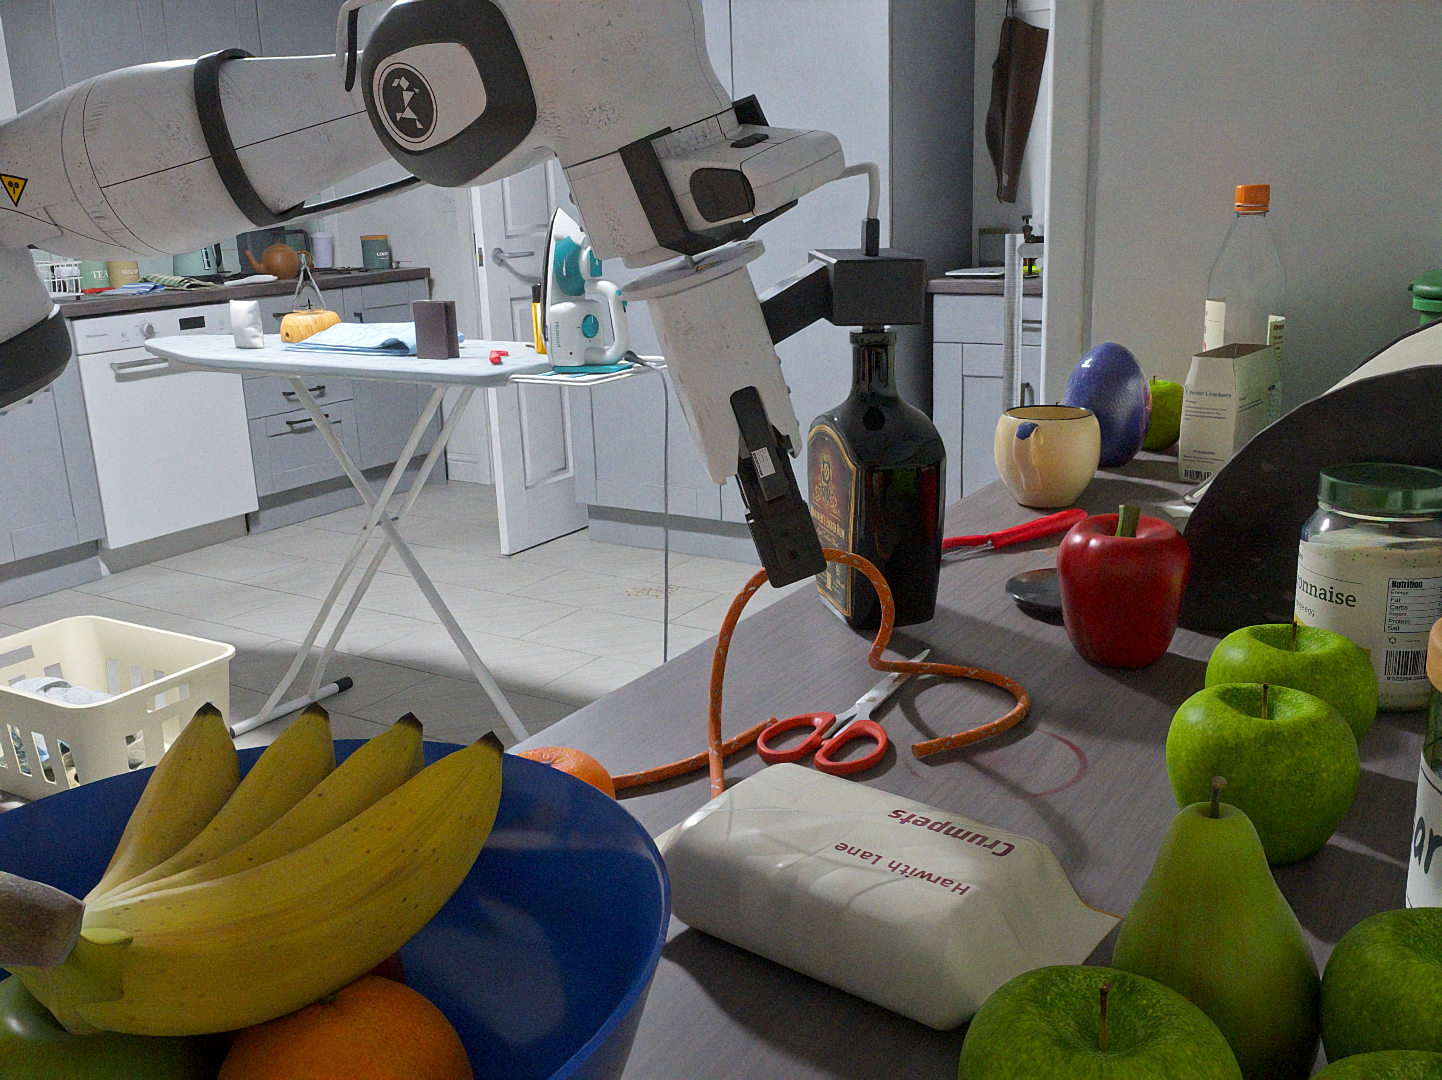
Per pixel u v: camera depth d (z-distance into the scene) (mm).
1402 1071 342
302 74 770
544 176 4398
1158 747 702
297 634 3755
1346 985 395
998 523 1158
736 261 627
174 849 401
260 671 3474
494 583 4169
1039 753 700
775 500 668
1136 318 1518
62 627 3074
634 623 3741
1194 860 420
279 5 4972
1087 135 1506
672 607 3868
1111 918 501
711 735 695
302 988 371
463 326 5445
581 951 460
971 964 457
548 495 4594
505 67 599
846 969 483
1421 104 1316
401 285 5267
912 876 485
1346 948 406
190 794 428
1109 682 792
